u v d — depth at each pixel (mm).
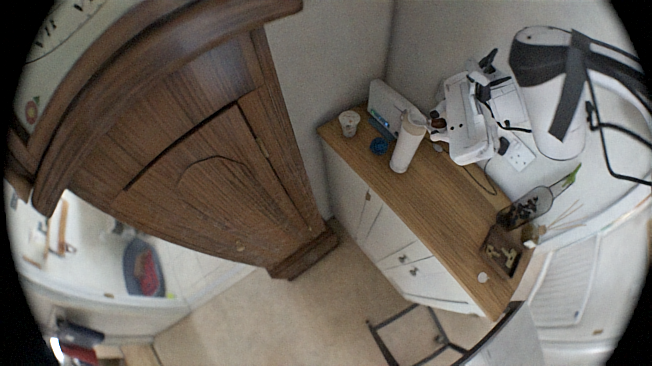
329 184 1019
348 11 399
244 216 420
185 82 168
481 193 513
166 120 180
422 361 794
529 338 233
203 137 230
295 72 463
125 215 198
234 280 1292
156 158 199
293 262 955
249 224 458
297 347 1044
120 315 486
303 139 686
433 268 529
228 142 266
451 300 547
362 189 668
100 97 78
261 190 397
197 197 286
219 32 128
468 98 294
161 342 927
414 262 638
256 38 188
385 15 468
